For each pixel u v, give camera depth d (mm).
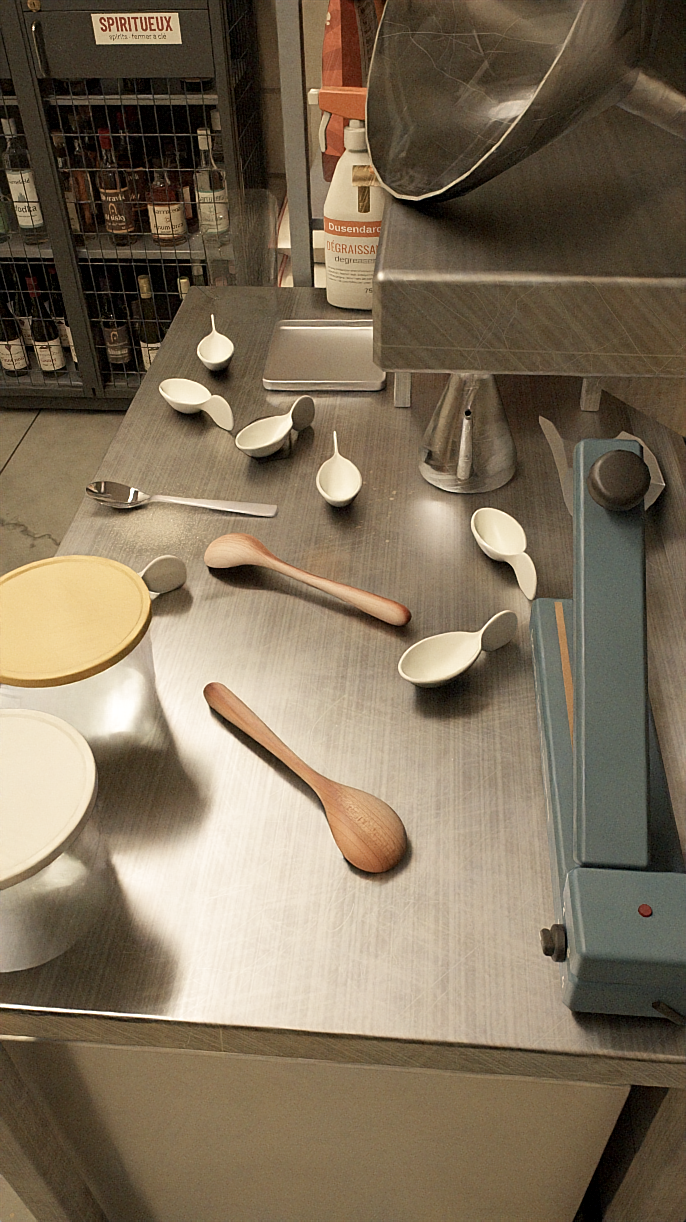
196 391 1111
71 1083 815
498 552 857
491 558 891
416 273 252
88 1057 775
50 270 2835
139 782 703
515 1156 838
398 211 286
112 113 2674
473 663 788
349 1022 565
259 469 1014
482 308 255
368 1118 809
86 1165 957
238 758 718
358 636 816
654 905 535
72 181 2392
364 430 1069
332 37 1332
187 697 767
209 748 726
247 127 2668
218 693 741
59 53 2192
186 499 960
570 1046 551
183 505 968
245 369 1185
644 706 581
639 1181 735
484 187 300
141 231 2659
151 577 847
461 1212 953
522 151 255
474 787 692
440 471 965
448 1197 926
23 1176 806
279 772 707
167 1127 865
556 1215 934
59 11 2136
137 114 2670
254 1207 1000
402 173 305
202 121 2667
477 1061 566
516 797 685
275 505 958
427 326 259
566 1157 830
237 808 683
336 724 741
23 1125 759
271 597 857
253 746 726
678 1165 662
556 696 700
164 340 1251
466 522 935
